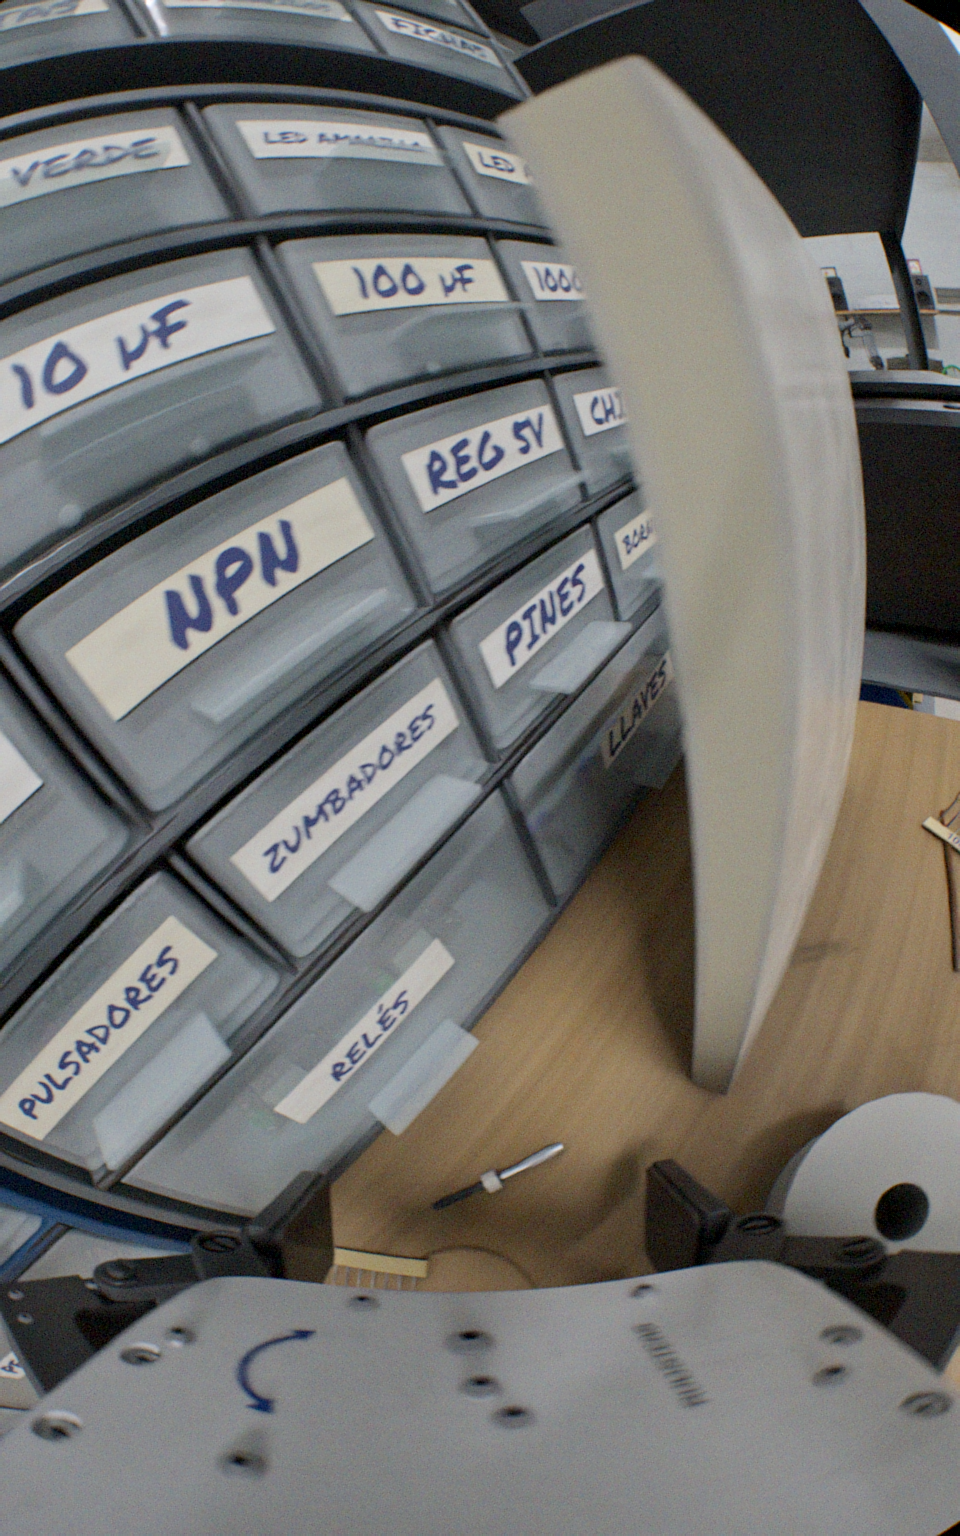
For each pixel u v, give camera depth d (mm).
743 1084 130
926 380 190
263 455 87
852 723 149
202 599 88
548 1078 159
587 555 171
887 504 203
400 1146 155
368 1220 135
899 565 220
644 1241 97
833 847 178
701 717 51
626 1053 155
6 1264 65
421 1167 147
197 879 101
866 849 170
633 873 213
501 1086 162
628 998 171
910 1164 69
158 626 84
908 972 127
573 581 168
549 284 127
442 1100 165
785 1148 108
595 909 206
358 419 101
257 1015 118
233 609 93
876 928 145
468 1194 131
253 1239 73
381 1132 161
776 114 95
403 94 72
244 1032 115
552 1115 148
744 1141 116
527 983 192
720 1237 69
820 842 113
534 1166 136
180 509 100
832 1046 125
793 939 127
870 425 179
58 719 75
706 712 50
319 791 117
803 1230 71
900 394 193
